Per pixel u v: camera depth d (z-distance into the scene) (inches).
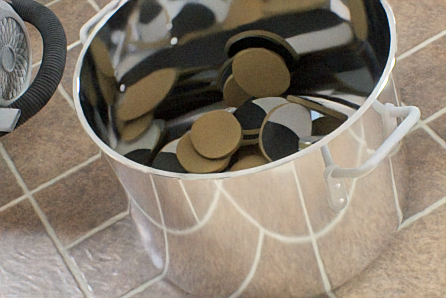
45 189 65.07
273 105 62.66
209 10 60.68
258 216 49.98
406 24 67.94
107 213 62.73
